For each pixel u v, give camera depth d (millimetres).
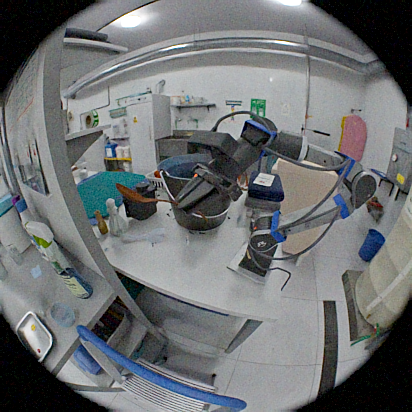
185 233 632
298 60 1680
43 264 417
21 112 219
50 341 182
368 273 822
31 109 192
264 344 829
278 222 391
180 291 415
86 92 3237
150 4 883
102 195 874
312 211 246
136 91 2875
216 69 2242
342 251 1516
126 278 1134
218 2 941
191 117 2751
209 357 779
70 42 221
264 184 680
